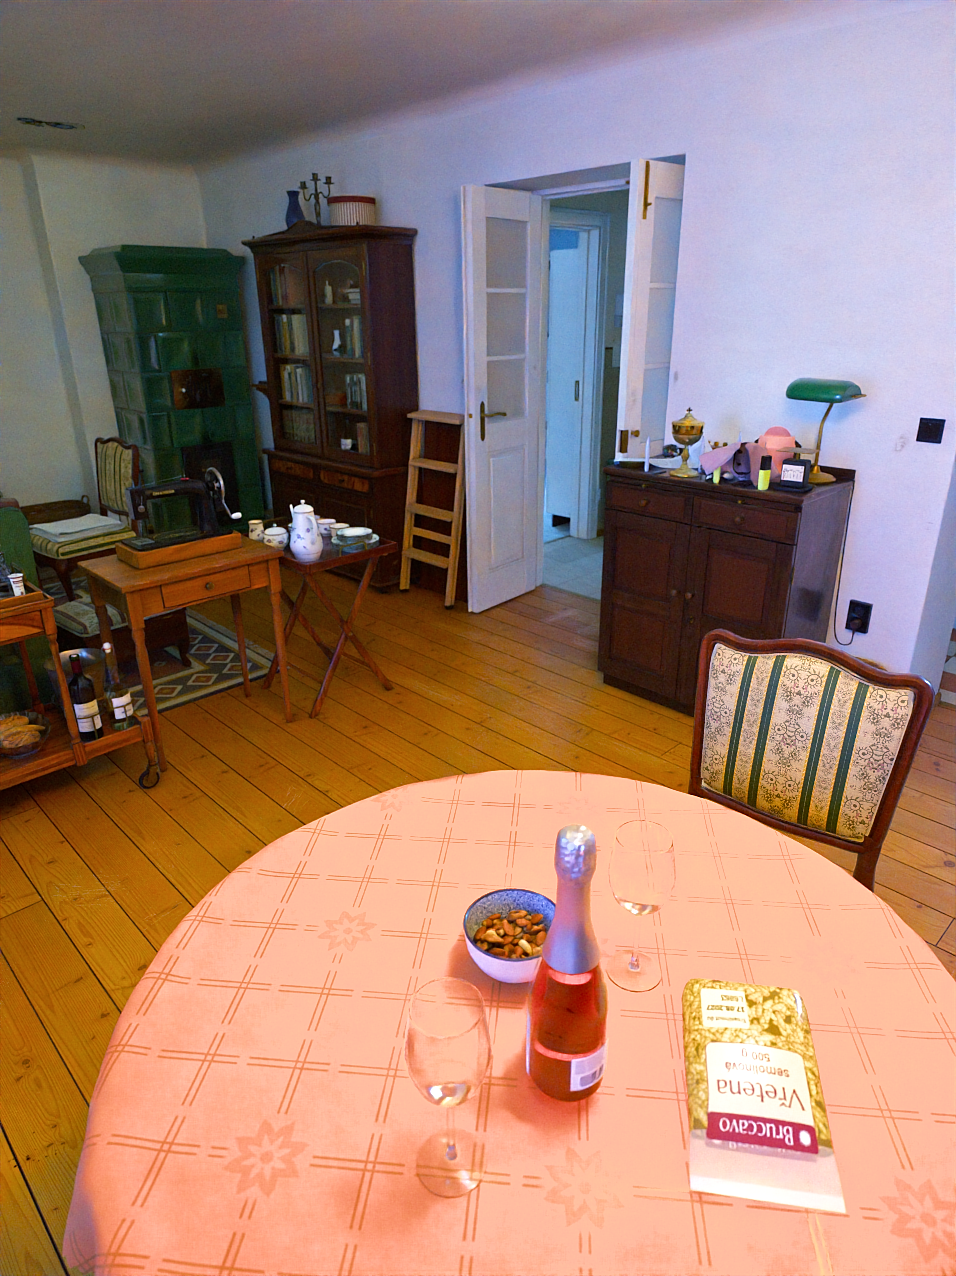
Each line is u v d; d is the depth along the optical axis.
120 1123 0.829
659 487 3.019
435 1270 0.703
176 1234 0.733
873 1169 0.782
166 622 3.587
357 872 1.202
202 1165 0.792
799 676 1.623
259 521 3.327
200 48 3.013
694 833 1.283
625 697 3.423
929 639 3.039
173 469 5.383
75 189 5.042
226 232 5.452
